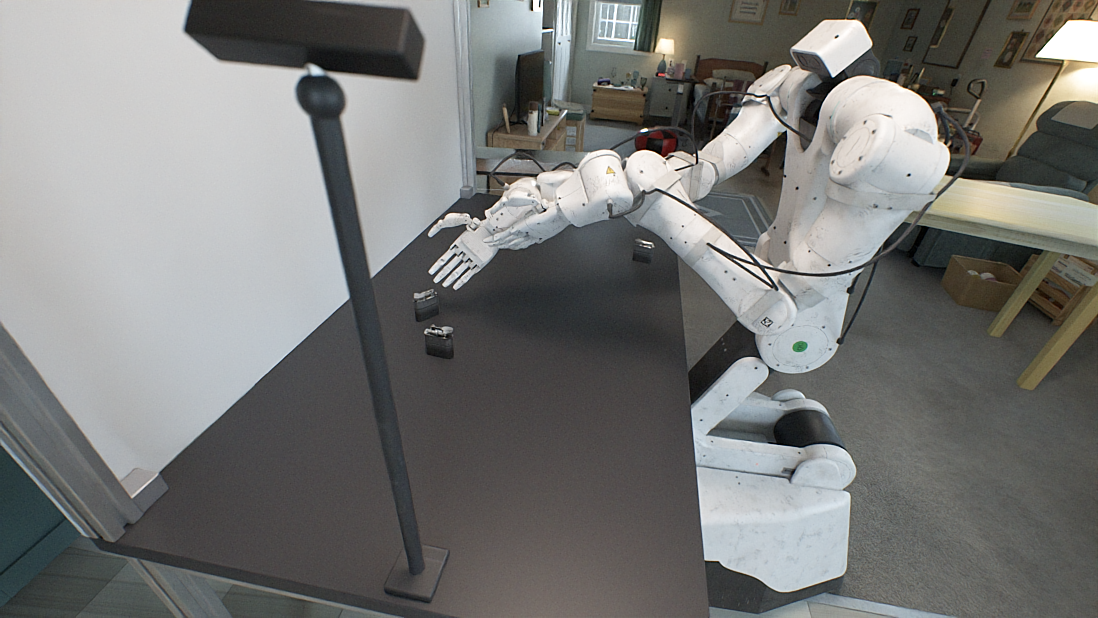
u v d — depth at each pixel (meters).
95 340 0.559
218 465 0.683
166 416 0.666
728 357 1.057
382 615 0.592
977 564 1.394
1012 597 1.318
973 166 3.324
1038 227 1.785
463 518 0.642
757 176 4.848
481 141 3.167
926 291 2.900
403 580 0.557
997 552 1.432
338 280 1.028
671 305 1.165
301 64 0.262
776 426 1.267
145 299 0.611
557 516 0.656
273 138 0.784
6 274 0.468
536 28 4.288
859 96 0.652
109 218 0.554
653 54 6.606
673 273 1.313
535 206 0.812
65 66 0.490
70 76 0.496
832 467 1.087
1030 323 2.658
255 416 0.766
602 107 6.615
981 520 1.524
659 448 0.774
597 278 1.254
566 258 1.341
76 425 0.516
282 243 0.841
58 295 0.515
